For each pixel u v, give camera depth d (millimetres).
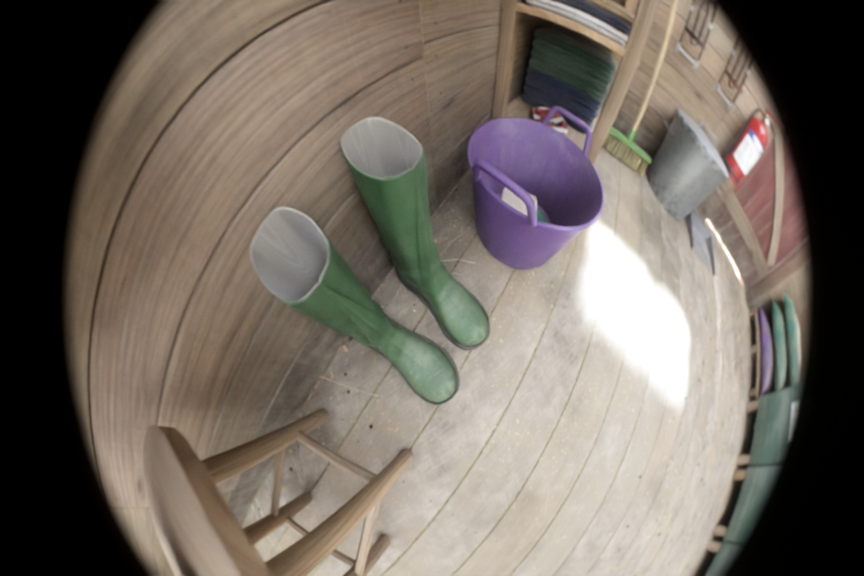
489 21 308
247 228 193
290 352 365
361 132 260
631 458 362
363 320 296
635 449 369
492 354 502
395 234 326
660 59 253
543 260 505
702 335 426
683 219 615
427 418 464
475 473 415
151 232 71
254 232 206
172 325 120
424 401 477
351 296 256
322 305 210
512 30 333
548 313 524
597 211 359
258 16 61
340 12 124
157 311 96
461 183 677
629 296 518
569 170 474
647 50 316
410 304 554
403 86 284
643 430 382
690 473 258
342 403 481
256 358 283
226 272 186
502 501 384
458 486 407
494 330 520
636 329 483
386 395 485
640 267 546
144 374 76
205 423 190
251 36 71
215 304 182
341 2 114
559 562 289
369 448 444
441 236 613
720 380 334
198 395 174
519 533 347
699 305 468
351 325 286
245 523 324
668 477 294
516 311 532
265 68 109
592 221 341
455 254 592
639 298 512
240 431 280
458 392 479
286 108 161
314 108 191
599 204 365
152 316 89
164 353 110
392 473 325
